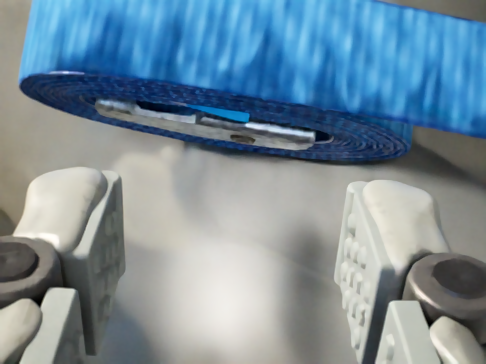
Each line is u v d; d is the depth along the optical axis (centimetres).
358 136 15.3
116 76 13.6
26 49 15.0
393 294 8.6
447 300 7.7
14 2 20.1
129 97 15.2
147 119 16.1
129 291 18.8
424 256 8.6
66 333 7.2
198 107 15.0
